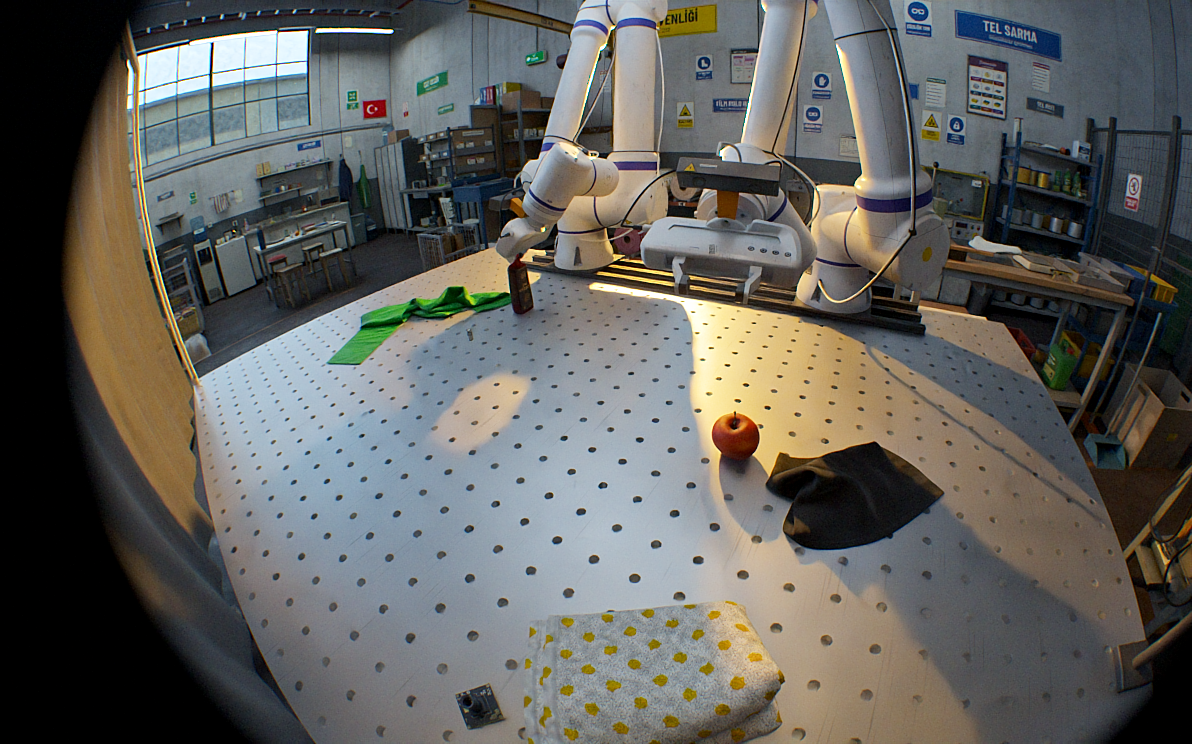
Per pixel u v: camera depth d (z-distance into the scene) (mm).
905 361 733
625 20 925
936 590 293
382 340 804
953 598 278
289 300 3190
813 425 574
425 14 4982
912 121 580
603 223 1148
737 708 186
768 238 486
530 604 307
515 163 4272
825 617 293
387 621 247
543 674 215
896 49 502
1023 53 2356
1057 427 481
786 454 506
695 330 879
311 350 737
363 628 229
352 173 5749
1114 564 219
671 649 246
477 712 185
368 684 175
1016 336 1932
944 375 675
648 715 184
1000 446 474
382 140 6182
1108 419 1435
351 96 5250
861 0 480
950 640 234
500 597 309
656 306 1003
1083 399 1376
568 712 182
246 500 310
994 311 3089
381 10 3405
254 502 314
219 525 248
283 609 202
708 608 289
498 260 1407
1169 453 949
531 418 590
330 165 5268
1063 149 2302
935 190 3071
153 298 362
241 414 472
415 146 5870
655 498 453
